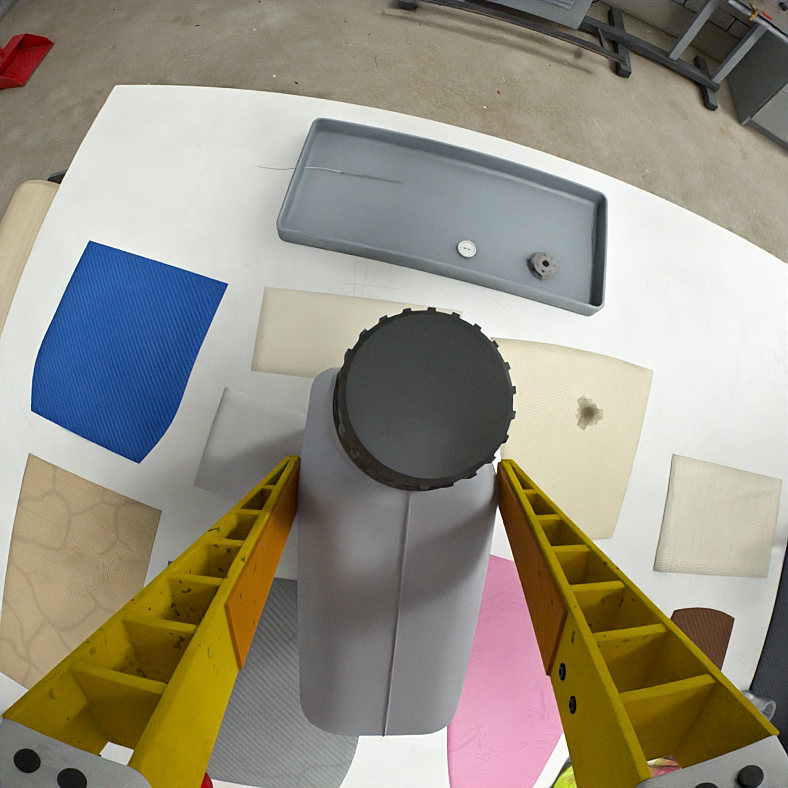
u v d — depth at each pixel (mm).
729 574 379
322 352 382
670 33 1680
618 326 407
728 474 394
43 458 351
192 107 411
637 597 86
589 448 387
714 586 377
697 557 379
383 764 334
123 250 383
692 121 1577
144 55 1428
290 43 1468
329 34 1487
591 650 73
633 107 1548
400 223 401
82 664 65
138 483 356
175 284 381
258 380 376
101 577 340
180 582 94
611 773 53
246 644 97
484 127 1459
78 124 1363
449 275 392
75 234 382
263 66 1442
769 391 413
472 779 335
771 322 427
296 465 158
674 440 395
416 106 1452
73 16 1458
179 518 355
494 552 369
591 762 61
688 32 1345
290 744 330
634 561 376
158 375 369
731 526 387
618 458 388
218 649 83
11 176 1316
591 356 399
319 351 382
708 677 61
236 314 382
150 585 90
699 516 385
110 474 355
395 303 393
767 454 402
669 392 402
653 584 374
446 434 112
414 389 113
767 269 438
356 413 111
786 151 1640
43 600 331
